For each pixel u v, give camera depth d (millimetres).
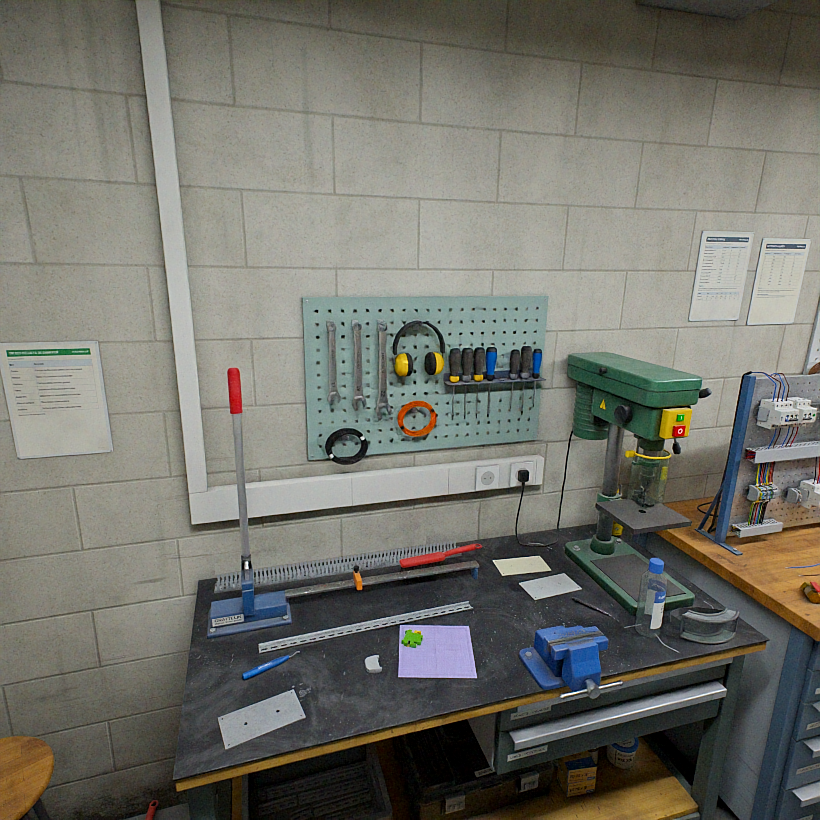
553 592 1682
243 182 1467
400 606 1605
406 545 1910
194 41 1357
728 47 1772
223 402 1601
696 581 1929
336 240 1574
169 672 1775
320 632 1480
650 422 1521
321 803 1666
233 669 1356
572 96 1666
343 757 1784
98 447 1531
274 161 1475
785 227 2023
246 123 1434
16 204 1339
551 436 1968
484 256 1717
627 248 1857
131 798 1854
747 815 1801
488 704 1269
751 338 2115
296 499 1702
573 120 1686
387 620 1541
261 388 1622
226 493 1632
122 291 1452
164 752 1845
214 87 1393
